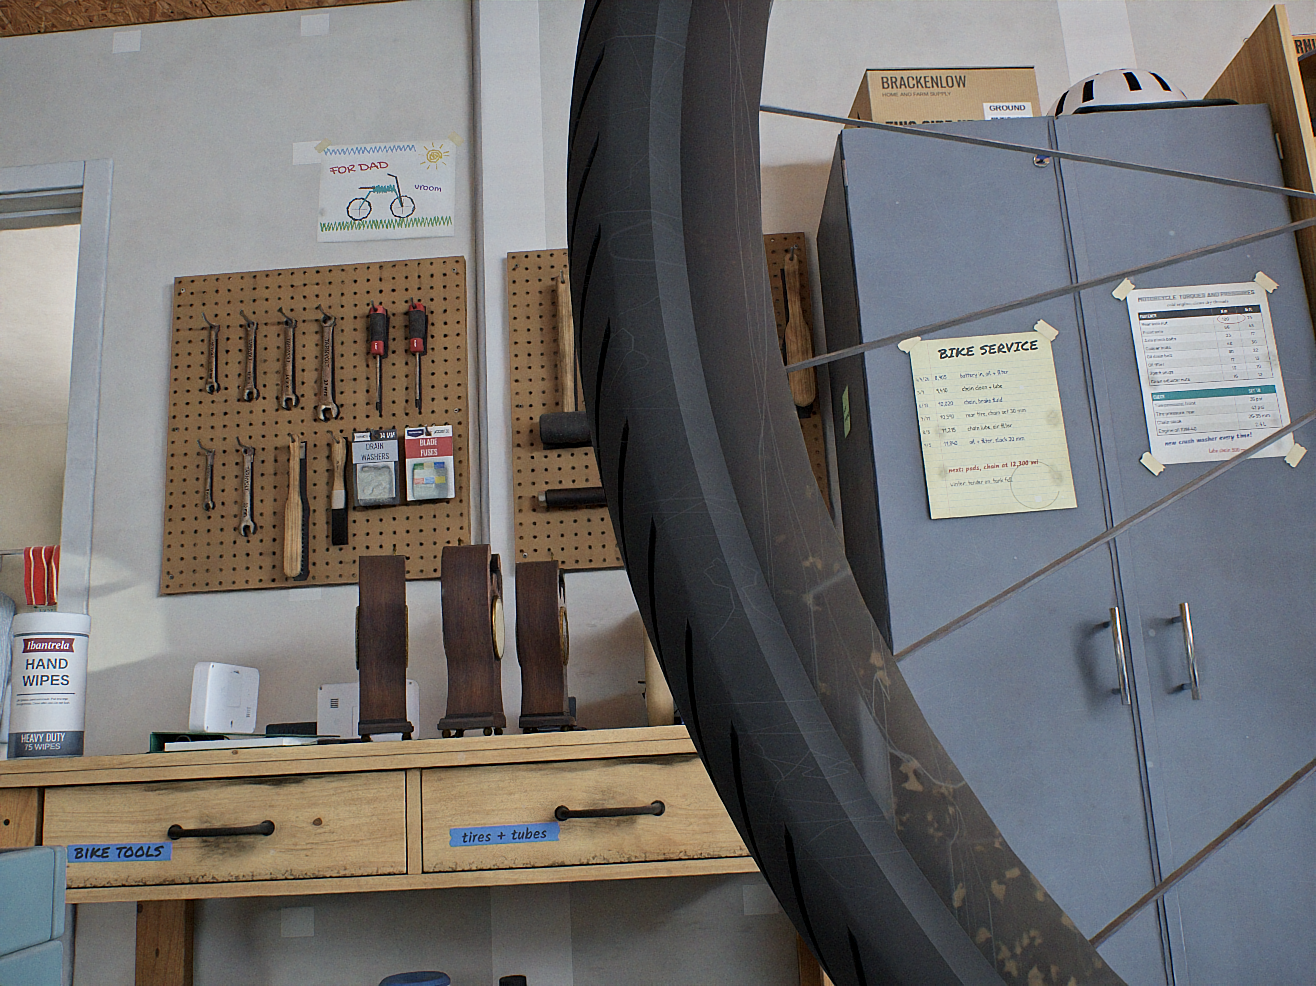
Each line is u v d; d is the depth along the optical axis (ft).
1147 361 5.640
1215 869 5.124
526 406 7.080
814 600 0.870
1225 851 5.139
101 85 7.792
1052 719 5.297
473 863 4.941
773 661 0.844
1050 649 5.366
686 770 4.990
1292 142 5.828
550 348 7.155
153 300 7.426
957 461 5.567
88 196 7.552
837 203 6.245
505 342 7.261
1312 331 5.647
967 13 7.638
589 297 0.921
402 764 4.950
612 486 0.900
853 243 5.846
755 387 0.914
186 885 4.971
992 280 5.772
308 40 7.797
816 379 7.042
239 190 7.572
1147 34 7.553
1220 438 5.544
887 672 0.872
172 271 7.465
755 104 0.983
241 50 7.803
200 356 7.240
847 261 6.013
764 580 0.874
